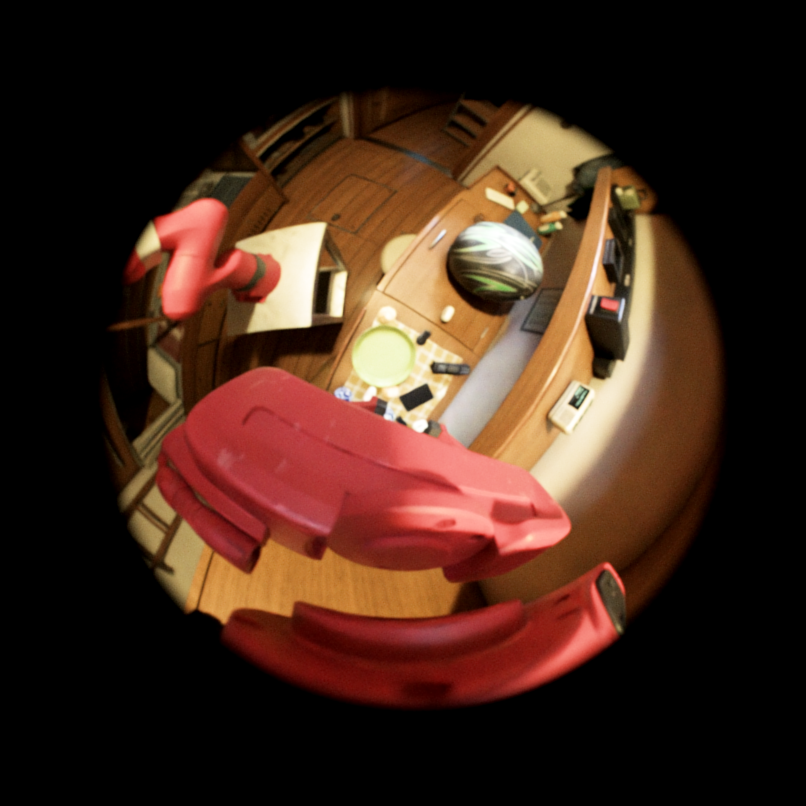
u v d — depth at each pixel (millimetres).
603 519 133
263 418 50
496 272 330
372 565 52
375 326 507
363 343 543
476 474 83
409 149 428
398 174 611
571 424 208
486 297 460
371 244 931
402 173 609
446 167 593
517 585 180
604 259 137
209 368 799
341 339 1198
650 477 82
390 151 424
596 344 214
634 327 162
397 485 59
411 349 579
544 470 304
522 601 140
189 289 83
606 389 228
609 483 158
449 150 446
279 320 443
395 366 600
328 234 404
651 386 121
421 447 85
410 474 65
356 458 61
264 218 468
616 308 122
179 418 485
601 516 140
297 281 406
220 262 139
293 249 345
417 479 66
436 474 70
